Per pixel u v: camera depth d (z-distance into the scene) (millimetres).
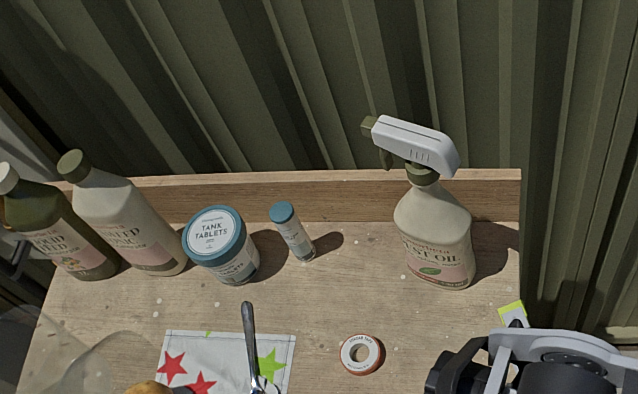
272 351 694
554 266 1223
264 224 789
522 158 858
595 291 1275
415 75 739
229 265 687
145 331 708
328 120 817
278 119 789
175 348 696
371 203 746
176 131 810
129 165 903
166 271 734
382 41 658
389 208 757
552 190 974
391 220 784
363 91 766
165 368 682
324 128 833
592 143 808
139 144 850
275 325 713
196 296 734
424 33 674
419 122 823
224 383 673
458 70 730
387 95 740
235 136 842
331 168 921
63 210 629
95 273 727
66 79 704
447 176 534
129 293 737
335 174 705
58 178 792
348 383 675
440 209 595
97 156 852
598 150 822
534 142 842
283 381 675
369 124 521
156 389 607
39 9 588
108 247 727
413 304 726
